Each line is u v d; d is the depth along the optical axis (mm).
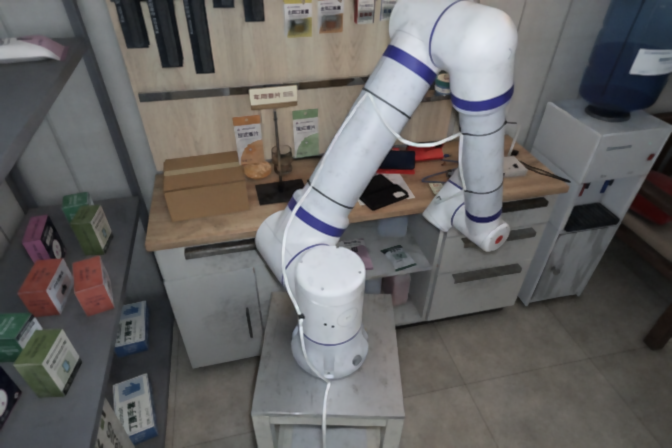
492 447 1661
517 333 2069
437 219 1338
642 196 2080
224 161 1525
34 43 1151
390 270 1791
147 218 1749
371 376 1060
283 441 1455
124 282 1359
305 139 1466
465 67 842
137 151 1626
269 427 1031
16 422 1010
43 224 1329
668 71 1517
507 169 1679
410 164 1709
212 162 1519
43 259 1318
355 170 993
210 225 1451
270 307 1227
